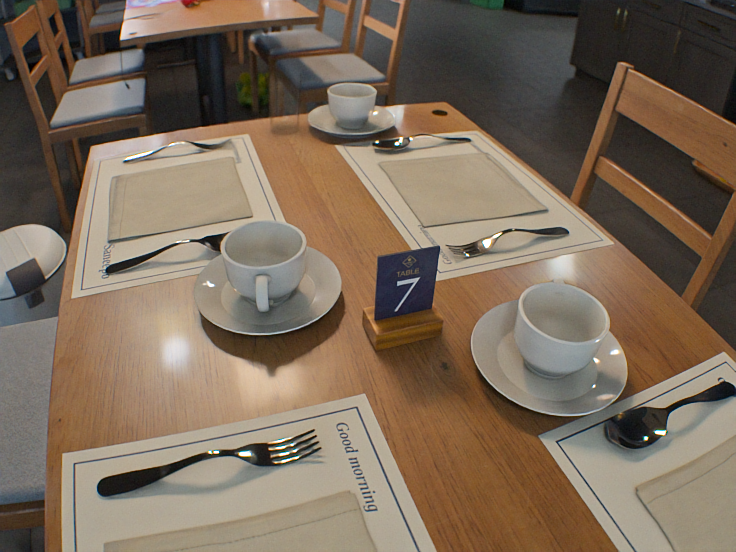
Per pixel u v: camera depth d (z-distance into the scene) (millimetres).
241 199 722
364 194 752
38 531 1016
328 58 2309
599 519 376
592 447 431
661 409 446
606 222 2212
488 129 2944
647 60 3249
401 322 516
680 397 476
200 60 2488
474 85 3591
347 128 921
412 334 518
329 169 809
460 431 445
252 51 2742
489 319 534
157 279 583
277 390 471
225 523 363
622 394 480
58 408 431
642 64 3302
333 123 941
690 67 2927
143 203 710
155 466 397
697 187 2587
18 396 767
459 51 4356
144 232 652
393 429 444
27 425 725
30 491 640
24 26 1582
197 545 347
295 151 856
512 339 527
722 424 447
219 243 640
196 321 534
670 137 973
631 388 486
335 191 755
